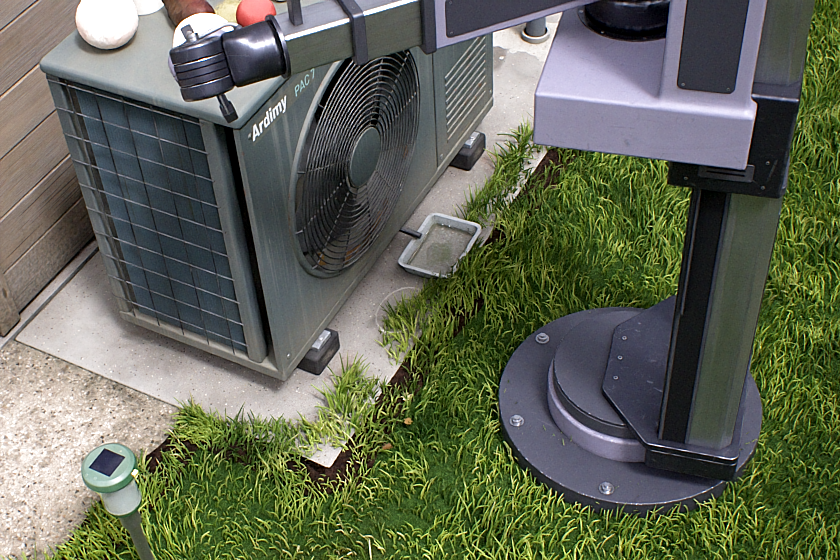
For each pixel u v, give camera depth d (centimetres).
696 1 152.9
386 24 162.2
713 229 182.5
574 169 293.7
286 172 220.4
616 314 242.1
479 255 265.6
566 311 259.6
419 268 269.2
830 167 285.6
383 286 271.3
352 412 246.5
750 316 193.0
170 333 256.2
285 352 242.2
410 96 252.4
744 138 163.6
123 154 224.0
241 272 228.7
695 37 156.4
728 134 163.9
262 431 244.3
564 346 237.7
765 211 177.3
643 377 228.6
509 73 319.7
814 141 292.3
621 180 286.7
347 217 243.5
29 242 269.9
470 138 292.6
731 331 195.6
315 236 252.2
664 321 237.5
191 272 236.4
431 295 267.5
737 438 217.2
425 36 164.5
